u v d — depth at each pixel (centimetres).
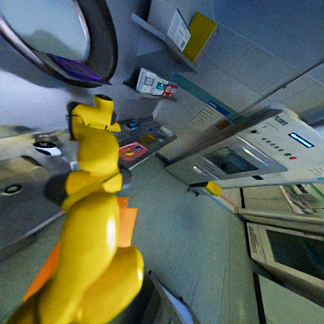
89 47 48.4
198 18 53.6
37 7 32.7
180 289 95.4
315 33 52.5
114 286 19.2
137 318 75.4
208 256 125.1
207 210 172.3
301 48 57.0
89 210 17.1
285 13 53.2
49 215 39.9
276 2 52.7
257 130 73.4
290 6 51.5
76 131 26.4
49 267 35.1
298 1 49.8
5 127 44.5
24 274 67.8
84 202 18.2
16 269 67.8
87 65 52.0
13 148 49.2
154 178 168.0
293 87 66.9
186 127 131.1
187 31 45.6
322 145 60.9
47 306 14.4
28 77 36.2
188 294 95.5
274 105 76.5
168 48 49.7
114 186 26.1
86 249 15.8
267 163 83.1
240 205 221.9
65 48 44.0
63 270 15.1
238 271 128.9
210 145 105.4
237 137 82.5
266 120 67.2
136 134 100.7
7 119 42.5
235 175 108.3
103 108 38.4
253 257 142.0
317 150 63.5
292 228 145.3
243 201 231.4
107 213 18.7
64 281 14.9
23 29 34.4
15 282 64.9
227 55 73.2
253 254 144.5
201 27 55.0
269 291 113.3
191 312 78.0
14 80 34.8
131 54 51.9
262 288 117.8
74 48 45.8
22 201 50.3
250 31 62.1
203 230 145.0
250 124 77.7
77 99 54.0
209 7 57.0
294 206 161.0
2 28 25.3
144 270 93.3
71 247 15.3
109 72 51.0
